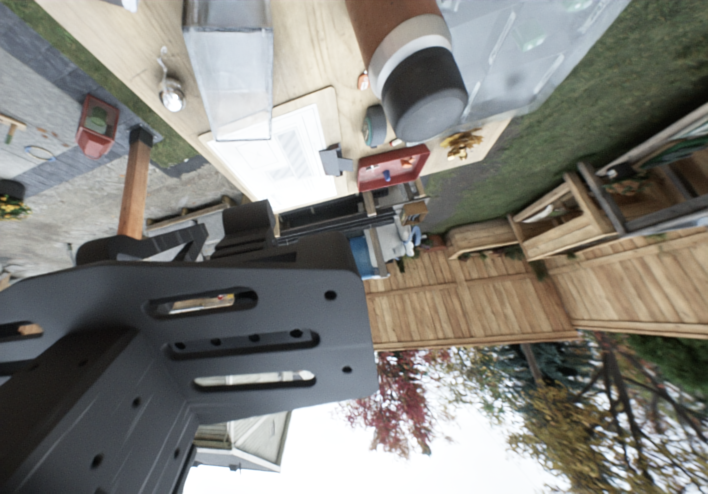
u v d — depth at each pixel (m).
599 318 3.283
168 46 0.384
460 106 0.226
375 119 0.518
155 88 0.447
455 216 3.663
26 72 1.152
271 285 0.053
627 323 2.915
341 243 0.064
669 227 2.043
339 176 0.751
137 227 1.339
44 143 1.563
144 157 1.492
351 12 0.308
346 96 0.506
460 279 4.420
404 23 0.235
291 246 0.069
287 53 0.413
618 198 2.734
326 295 0.054
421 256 4.776
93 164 1.795
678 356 3.157
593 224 2.431
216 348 0.085
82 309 0.063
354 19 0.301
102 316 0.064
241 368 0.066
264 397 0.070
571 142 2.142
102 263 0.057
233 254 0.076
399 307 4.664
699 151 2.043
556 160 2.408
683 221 1.796
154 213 2.607
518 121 1.818
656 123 2.008
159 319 0.062
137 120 1.470
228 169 0.689
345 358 0.059
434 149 0.708
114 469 0.051
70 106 1.340
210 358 0.066
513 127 1.878
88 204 2.305
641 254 2.614
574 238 2.682
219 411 0.076
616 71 1.469
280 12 0.357
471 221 3.962
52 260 3.701
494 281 4.233
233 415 0.076
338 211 2.350
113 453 0.052
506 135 1.962
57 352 0.062
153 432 0.062
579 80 1.518
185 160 1.855
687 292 2.317
